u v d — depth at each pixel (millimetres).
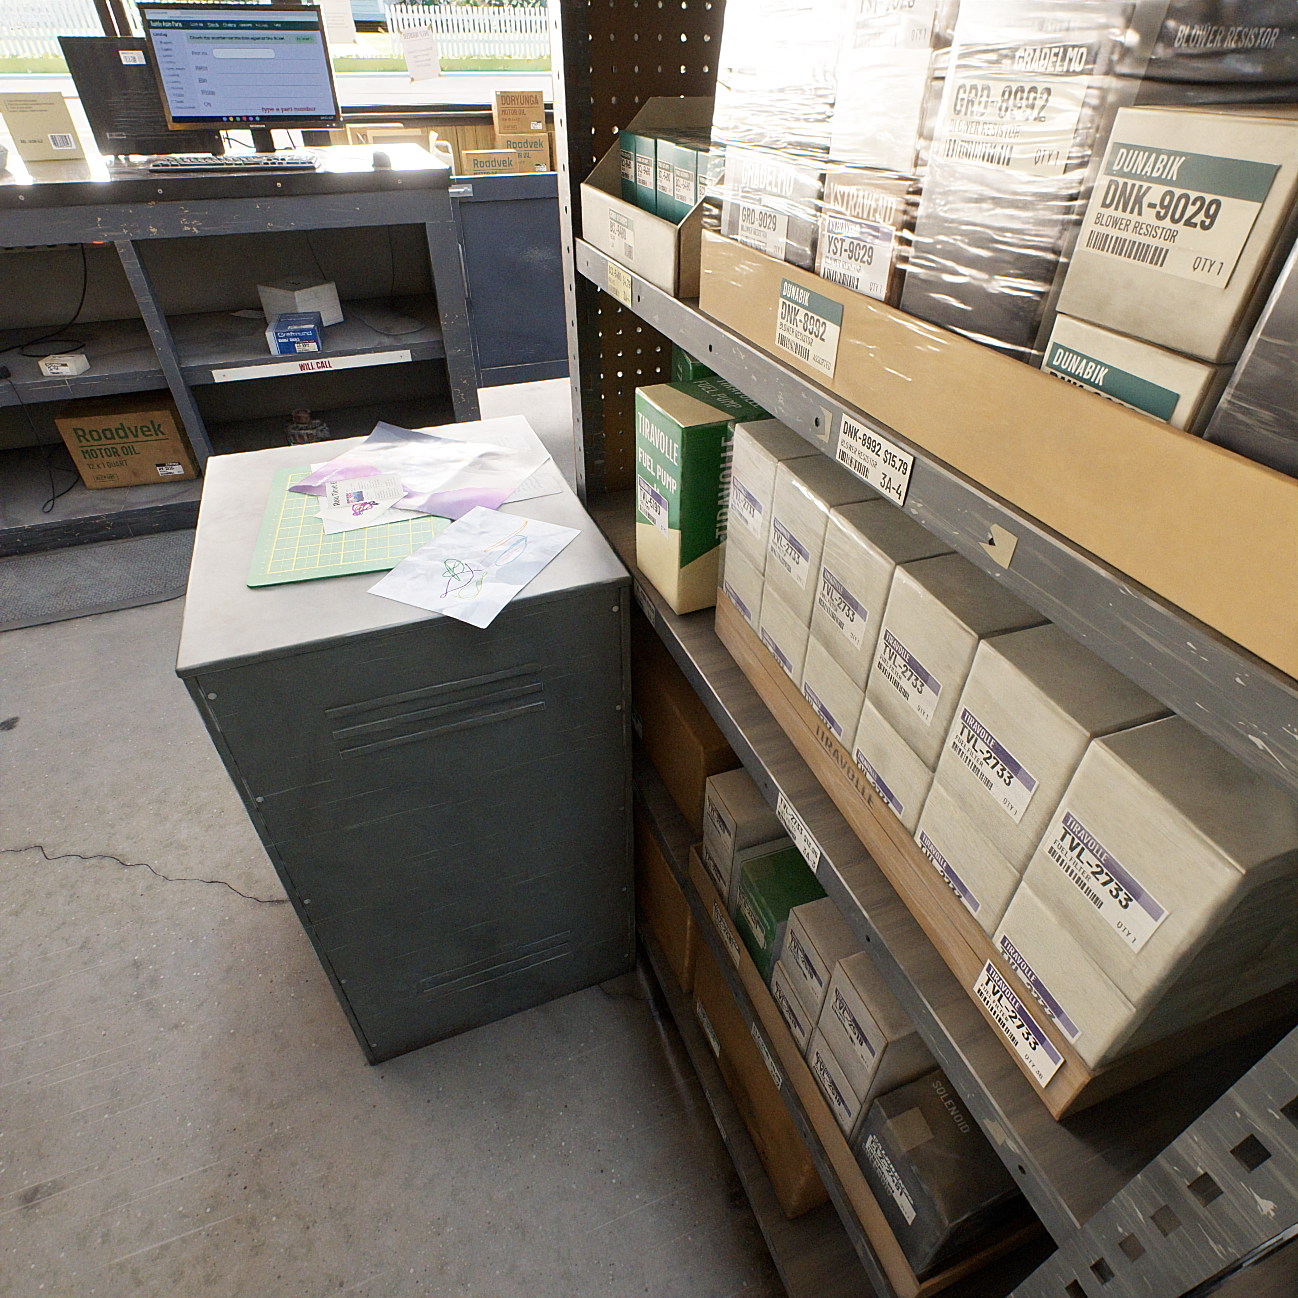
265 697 768
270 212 2167
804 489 569
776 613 658
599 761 1002
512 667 859
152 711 1869
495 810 984
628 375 965
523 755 945
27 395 2249
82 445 2502
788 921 738
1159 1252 342
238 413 3062
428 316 2793
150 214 2075
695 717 958
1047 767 391
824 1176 732
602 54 763
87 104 2299
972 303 353
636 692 1114
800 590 608
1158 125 260
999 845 439
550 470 1055
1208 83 287
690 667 770
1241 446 257
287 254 2818
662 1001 1306
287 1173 1104
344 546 887
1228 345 257
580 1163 1115
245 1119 1159
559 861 1092
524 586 828
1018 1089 448
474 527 926
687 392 760
